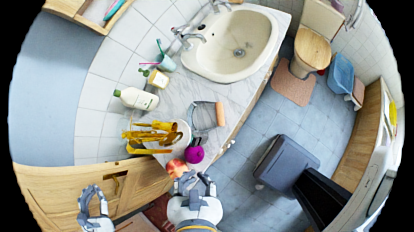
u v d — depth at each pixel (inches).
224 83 17.09
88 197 6.11
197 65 18.80
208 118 17.51
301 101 38.35
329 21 13.74
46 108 5.48
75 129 11.56
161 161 20.02
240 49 22.39
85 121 13.06
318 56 22.01
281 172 30.89
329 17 12.34
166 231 55.94
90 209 12.41
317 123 34.96
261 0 30.63
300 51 24.63
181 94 19.76
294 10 24.96
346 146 26.43
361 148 15.88
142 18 12.20
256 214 39.50
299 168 28.59
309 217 12.65
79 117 11.75
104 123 16.86
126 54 14.25
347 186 15.43
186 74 19.88
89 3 3.79
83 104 11.73
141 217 60.97
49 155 6.56
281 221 33.93
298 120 38.70
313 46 22.56
